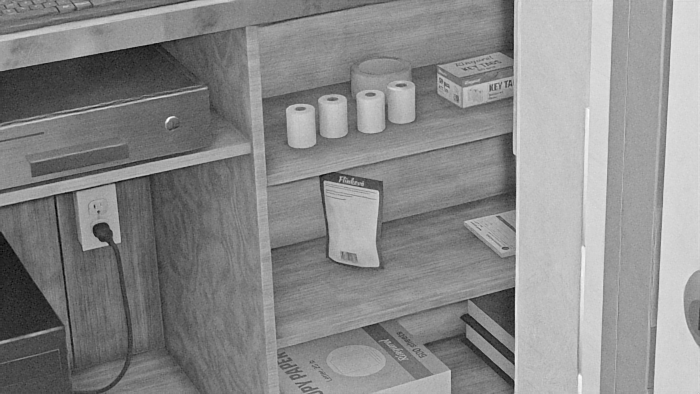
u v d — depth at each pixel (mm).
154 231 3026
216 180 2628
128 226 3001
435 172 2973
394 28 2825
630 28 1094
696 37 1036
